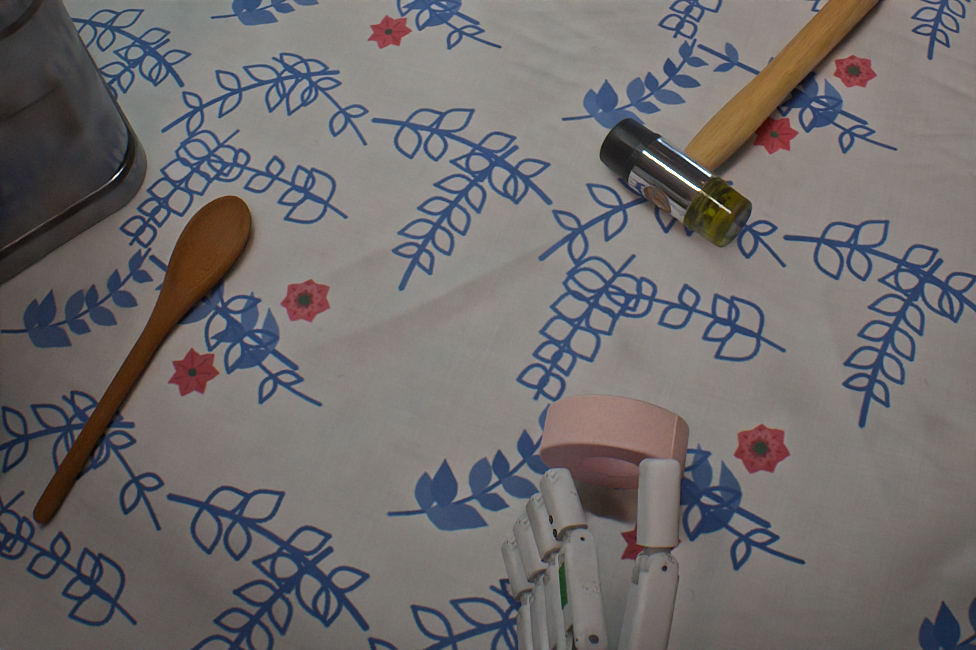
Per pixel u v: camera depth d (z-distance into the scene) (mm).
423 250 586
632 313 559
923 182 612
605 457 484
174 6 714
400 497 488
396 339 548
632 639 292
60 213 570
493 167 624
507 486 493
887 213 598
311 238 590
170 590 447
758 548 468
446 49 686
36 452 492
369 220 599
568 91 663
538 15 706
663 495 312
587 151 632
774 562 463
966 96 655
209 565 458
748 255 582
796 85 645
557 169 623
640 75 671
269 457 500
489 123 646
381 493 489
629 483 481
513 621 445
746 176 618
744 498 486
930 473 490
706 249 585
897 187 610
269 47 688
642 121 646
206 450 500
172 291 551
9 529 461
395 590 455
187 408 516
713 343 546
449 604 451
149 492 482
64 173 556
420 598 452
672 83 666
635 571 310
